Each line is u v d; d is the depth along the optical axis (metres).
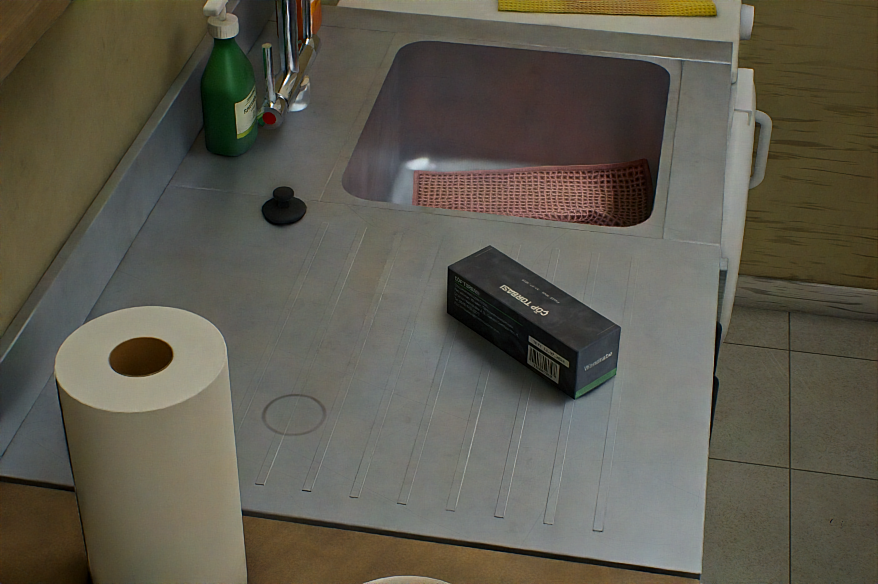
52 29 1.325
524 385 1.370
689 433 1.322
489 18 2.078
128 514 1.051
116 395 1.009
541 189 1.967
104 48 1.449
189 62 1.692
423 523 1.231
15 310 1.316
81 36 1.390
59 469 1.278
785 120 2.737
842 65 2.656
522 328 1.371
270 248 1.543
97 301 1.468
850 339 2.898
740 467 2.608
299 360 1.398
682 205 1.614
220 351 1.047
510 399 1.356
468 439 1.311
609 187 1.970
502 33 1.932
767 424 2.699
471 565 1.194
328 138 1.719
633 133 1.941
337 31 1.932
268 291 1.483
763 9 2.622
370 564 1.194
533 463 1.290
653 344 1.422
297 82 1.745
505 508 1.244
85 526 1.093
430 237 1.561
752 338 2.898
